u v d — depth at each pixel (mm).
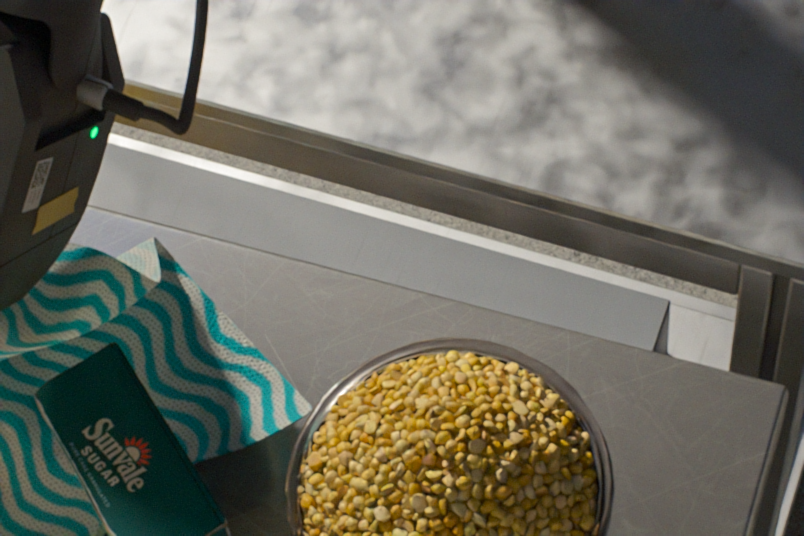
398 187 1033
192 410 946
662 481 935
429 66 1018
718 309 1784
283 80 1023
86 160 827
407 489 851
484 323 979
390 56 1023
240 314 994
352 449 872
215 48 1035
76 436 779
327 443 883
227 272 1004
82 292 892
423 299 988
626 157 985
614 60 1010
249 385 952
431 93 1011
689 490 932
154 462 771
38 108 767
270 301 995
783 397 948
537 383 887
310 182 2039
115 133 2086
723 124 988
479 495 843
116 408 783
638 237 988
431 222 1850
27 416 952
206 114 1032
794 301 984
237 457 960
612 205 974
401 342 979
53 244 834
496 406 864
